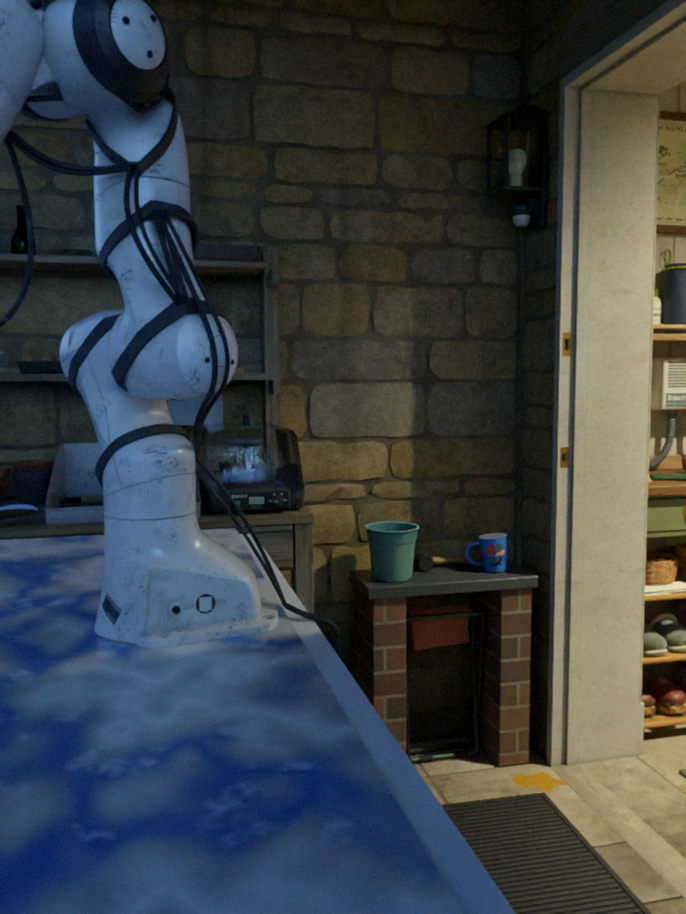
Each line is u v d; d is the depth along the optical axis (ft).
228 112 7.471
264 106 7.546
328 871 1.578
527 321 8.310
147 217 2.840
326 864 1.601
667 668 9.856
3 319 2.765
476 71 8.013
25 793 1.884
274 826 1.739
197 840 1.687
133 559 2.974
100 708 2.371
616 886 6.053
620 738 8.118
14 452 7.315
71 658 2.801
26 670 2.687
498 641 7.893
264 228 7.658
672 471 9.368
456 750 8.331
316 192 7.773
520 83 8.147
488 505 8.503
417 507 8.311
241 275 7.647
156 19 2.629
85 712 2.343
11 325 7.193
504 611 7.821
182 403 7.342
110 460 2.990
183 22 7.335
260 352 7.762
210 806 1.822
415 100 7.909
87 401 3.051
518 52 8.137
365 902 1.484
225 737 2.174
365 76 7.753
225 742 2.143
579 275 7.489
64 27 2.550
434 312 8.133
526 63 8.113
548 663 8.023
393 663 7.589
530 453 8.235
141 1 2.583
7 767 2.012
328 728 2.226
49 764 2.026
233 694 2.471
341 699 2.452
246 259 7.162
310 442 7.969
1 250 7.033
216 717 2.303
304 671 2.663
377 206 7.929
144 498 2.964
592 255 7.545
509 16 8.043
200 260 7.018
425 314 8.114
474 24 7.975
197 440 3.085
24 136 7.071
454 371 8.260
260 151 7.596
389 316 8.026
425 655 8.481
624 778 7.728
